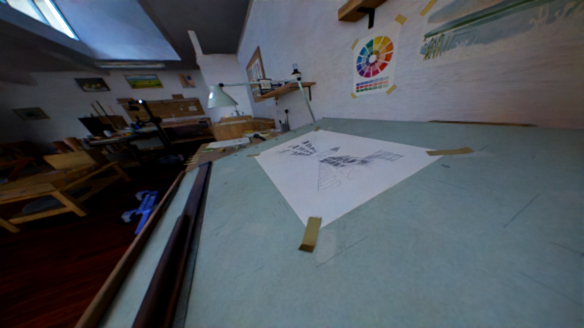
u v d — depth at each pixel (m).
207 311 0.155
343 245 0.174
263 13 1.223
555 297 0.102
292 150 0.489
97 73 3.514
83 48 2.739
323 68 0.823
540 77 0.294
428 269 0.134
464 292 0.116
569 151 0.198
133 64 3.356
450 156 0.254
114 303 0.193
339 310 0.127
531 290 0.108
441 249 0.144
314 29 0.784
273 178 0.360
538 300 0.103
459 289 0.118
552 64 0.280
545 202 0.154
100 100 3.871
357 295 0.132
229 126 1.692
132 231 1.165
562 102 0.284
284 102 1.466
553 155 0.199
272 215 0.252
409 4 0.426
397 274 0.137
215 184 0.430
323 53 0.785
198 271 0.199
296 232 0.208
